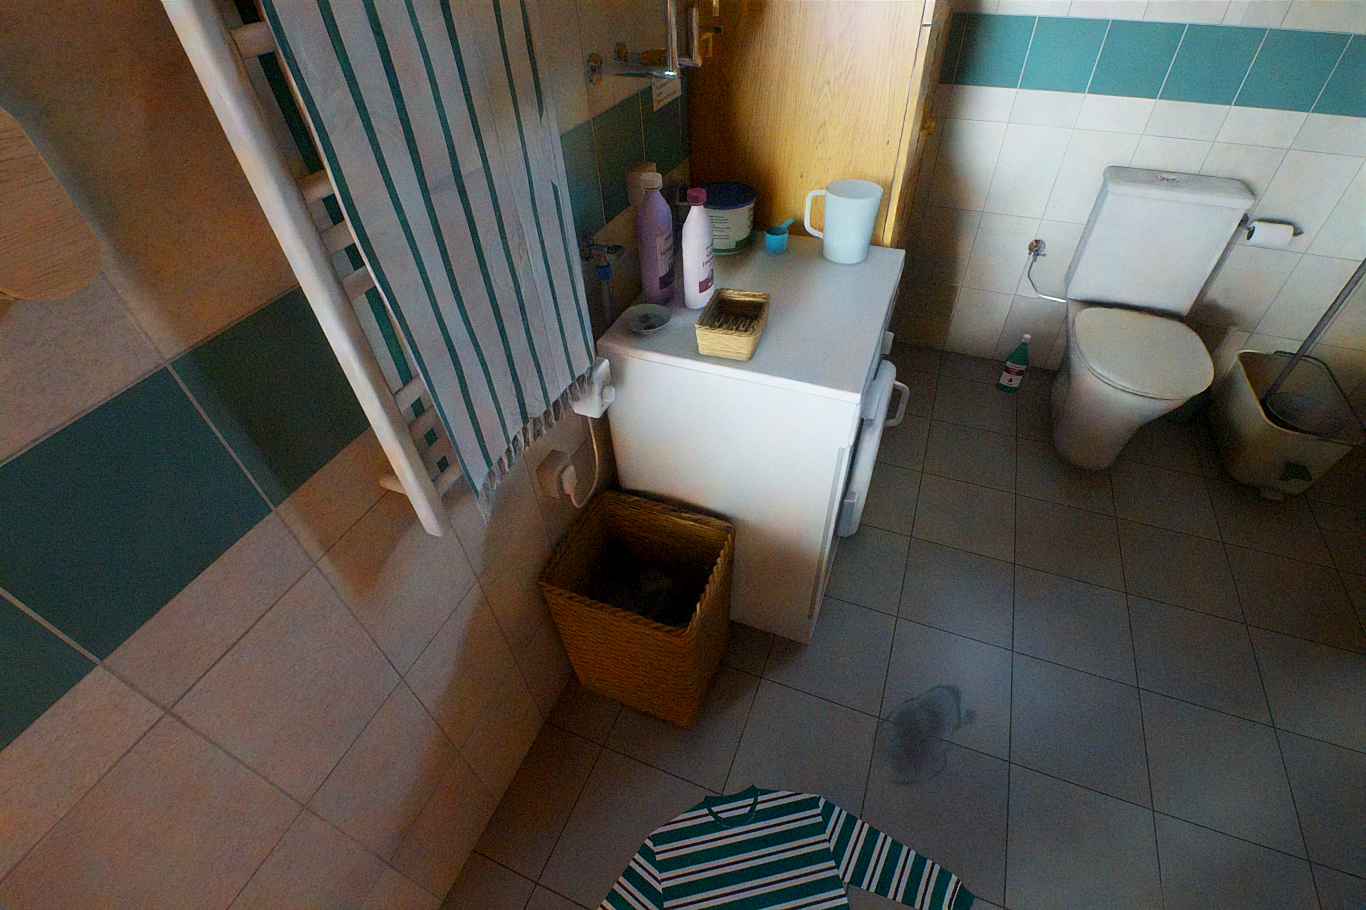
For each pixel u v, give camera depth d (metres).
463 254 0.733
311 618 0.754
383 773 0.954
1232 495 1.948
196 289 0.545
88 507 0.503
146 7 0.460
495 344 0.829
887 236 1.456
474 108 0.688
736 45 1.308
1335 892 1.168
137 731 0.582
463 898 1.225
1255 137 1.766
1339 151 1.711
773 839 1.287
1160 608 1.658
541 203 0.852
